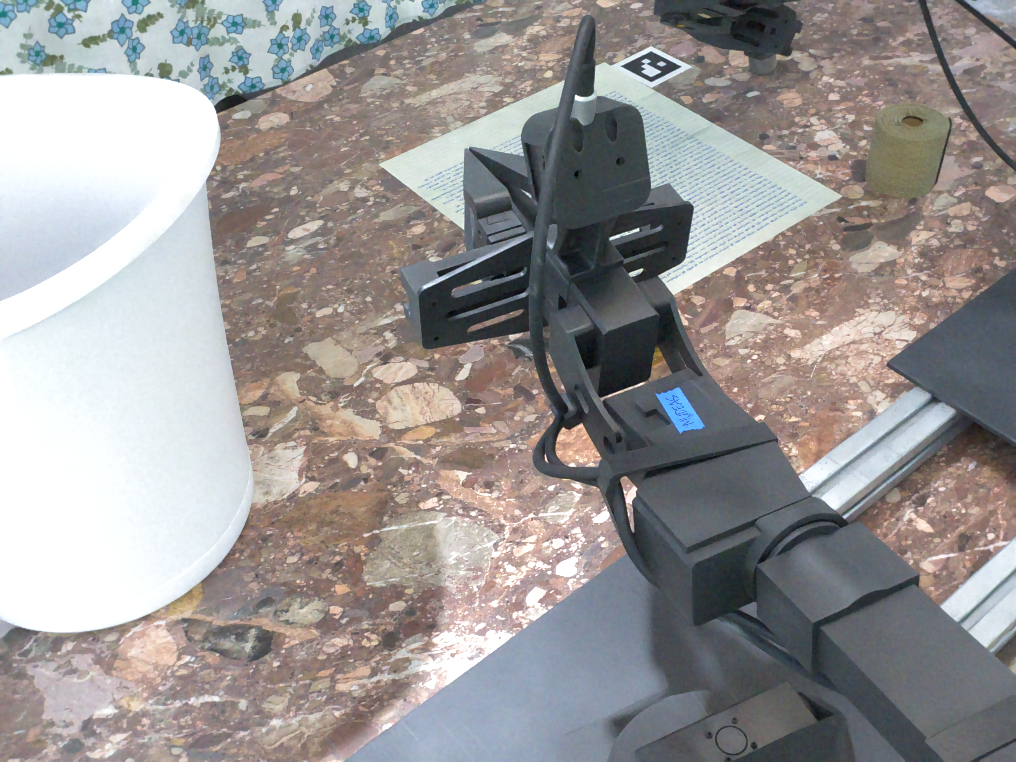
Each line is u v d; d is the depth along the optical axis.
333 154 1.284
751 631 0.463
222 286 1.125
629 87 1.358
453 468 0.944
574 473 0.467
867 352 1.022
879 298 1.073
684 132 1.285
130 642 0.837
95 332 0.650
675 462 0.454
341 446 0.967
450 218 1.188
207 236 0.739
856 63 1.377
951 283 1.083
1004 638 0.792
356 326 1.075
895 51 1.393
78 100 0.816
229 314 1.095
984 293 1.001
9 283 0.897
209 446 0.805
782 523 0.419
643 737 0.629
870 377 0.999
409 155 1.275
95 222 0.879
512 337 1.055
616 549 0.879
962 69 1.357
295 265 1.144
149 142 0.811
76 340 0.644
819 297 1.077
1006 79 1.337
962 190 1.187
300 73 1.411
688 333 1.049
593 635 0.772
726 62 1.391
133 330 0.674
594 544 0.883
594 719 0.728
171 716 0.793
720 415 0.481
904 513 0.892
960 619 0.777
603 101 0.487
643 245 0.581
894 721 0.365
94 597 0.809
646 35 1.446
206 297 0.749
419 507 0.916
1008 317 0.978
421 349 1.049
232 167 1.273
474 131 1.304
